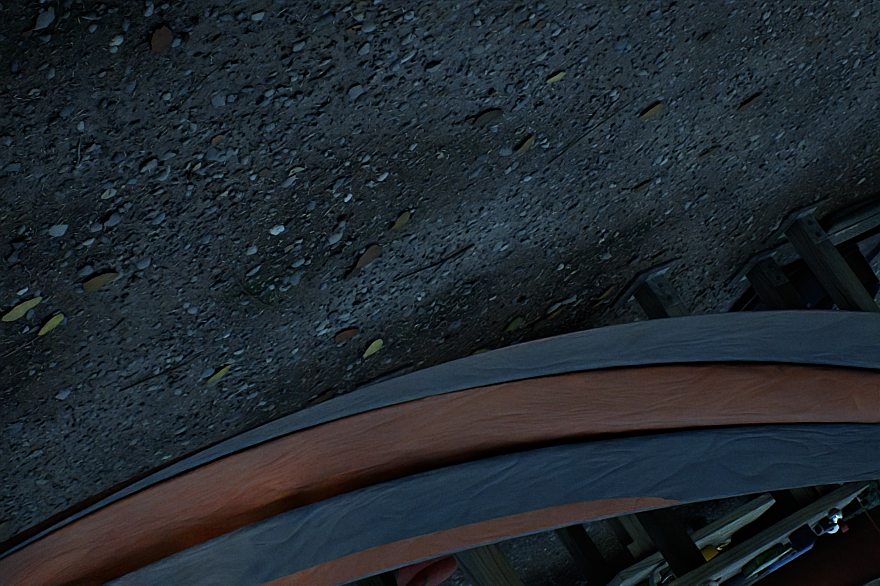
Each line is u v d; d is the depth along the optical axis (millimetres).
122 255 2931
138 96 2539
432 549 1749
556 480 1763
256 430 1347
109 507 1337
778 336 1639
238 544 1560
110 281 2981
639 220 4374
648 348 1589
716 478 1866
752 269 5390
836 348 1700
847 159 5028
